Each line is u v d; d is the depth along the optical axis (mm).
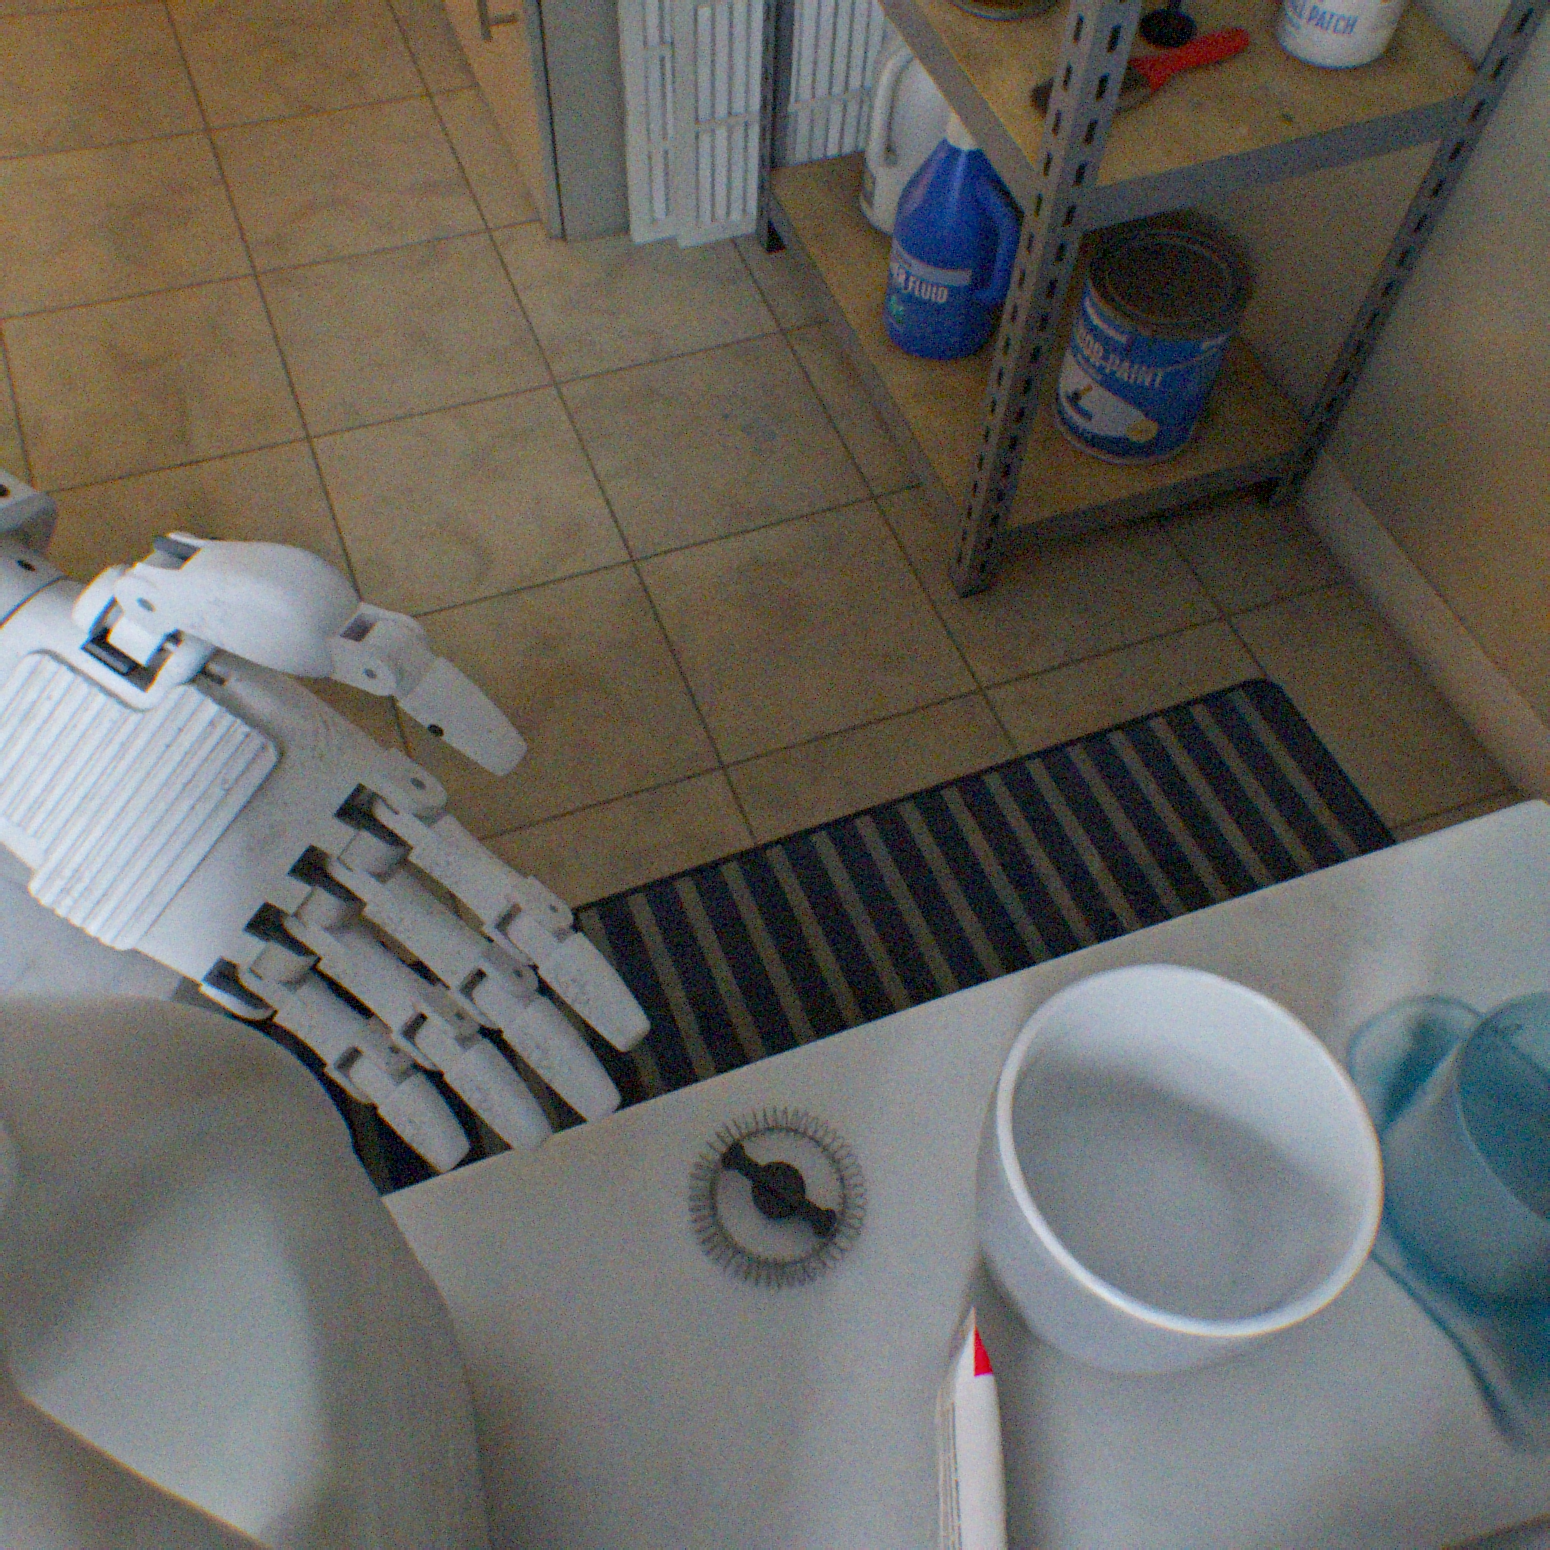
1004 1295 384
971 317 1733
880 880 1503
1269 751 1607
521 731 1591
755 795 1558
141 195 2031
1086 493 1673
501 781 1556
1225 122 1336
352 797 356
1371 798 1584
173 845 354
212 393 1842
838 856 1517
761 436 1843
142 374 1854
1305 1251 355
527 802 1543
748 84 1882
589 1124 421
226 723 342
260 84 2171
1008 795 1565
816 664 1655
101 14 2234
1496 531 1531
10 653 341
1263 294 1771
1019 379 1439
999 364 1450
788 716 1615
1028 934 1477
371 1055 380
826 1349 391
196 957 371
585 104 1866
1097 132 1231
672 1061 1391
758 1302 396
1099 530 1778
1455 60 1390
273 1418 216
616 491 1784
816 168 1966
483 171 2093
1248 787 1581
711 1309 395
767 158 1910
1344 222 1613
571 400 1863
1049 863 1522
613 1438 378
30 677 341
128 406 1824
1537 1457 386
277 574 311
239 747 345
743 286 1989
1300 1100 362
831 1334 393
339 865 367
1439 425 1563
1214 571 1748
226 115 2130
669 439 1834
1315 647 1692
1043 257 1321
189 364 1867
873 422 1863
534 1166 414
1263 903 467
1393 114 1351
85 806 352
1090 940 1476
